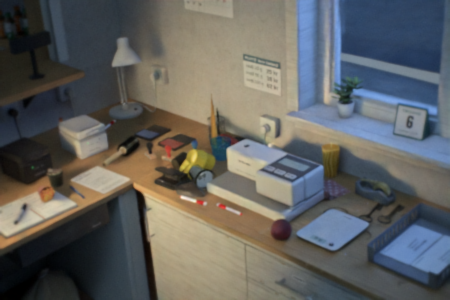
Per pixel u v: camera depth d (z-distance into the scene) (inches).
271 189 101.67
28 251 103.06
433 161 97.74
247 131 125.99
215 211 104.48
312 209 103.37
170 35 131.24
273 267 97.47
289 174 100.72
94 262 128.22
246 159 107.68
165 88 138.20
